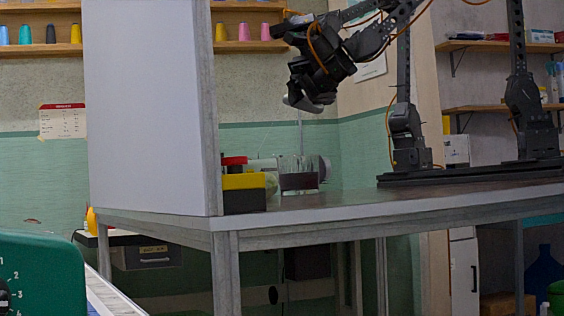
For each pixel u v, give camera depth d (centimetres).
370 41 161.6
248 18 327.5
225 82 322.9
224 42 314.8
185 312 264.0
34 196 300.1
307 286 302.9
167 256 253.1
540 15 367.7
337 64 163.5
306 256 291.3
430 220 101.7
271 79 327.7
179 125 105.0
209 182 93.6
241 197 101.1
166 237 124.6
